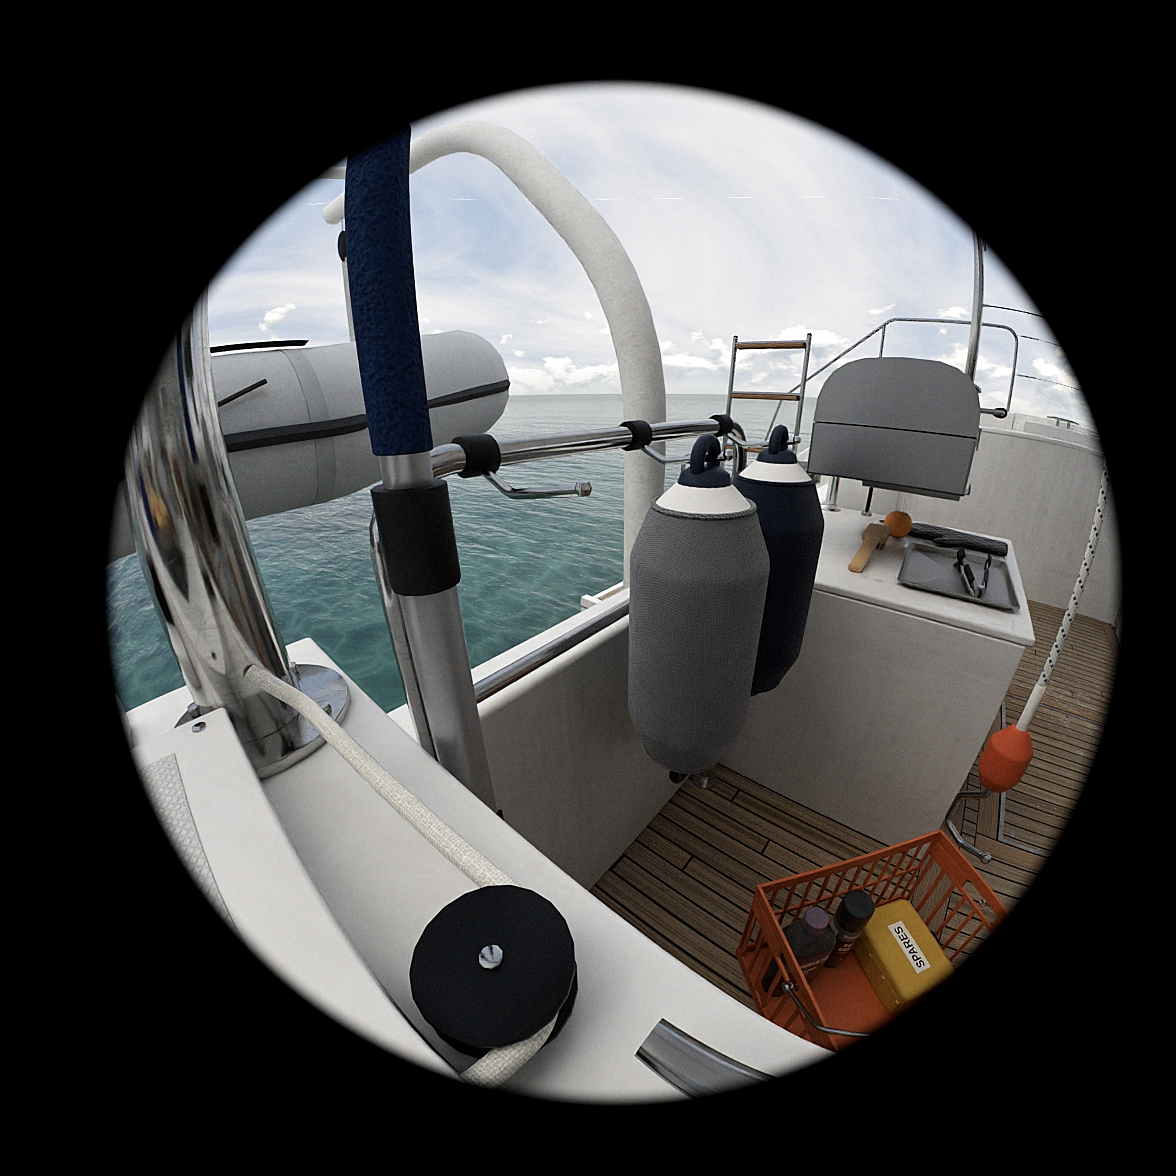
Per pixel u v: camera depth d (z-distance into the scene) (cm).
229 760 17.3
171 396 16.4
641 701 61.5
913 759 89.6
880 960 69.0
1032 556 217.4
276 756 22.4
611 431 53.3
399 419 17.9
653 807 107.2
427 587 20.7
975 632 75.3
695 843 103.6
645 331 82.0
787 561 69.4
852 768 99.9
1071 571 205.2
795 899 89.5
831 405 89.3
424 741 43.5
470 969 12.0
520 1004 11.2
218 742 18.2
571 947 12.8
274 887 12.4
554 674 63.9
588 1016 13.0
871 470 88.5
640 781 97.0
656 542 52.4
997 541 112.2
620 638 75.3
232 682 21.8
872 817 100.1
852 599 88.5
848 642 91.6
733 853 100.8
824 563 101.6
